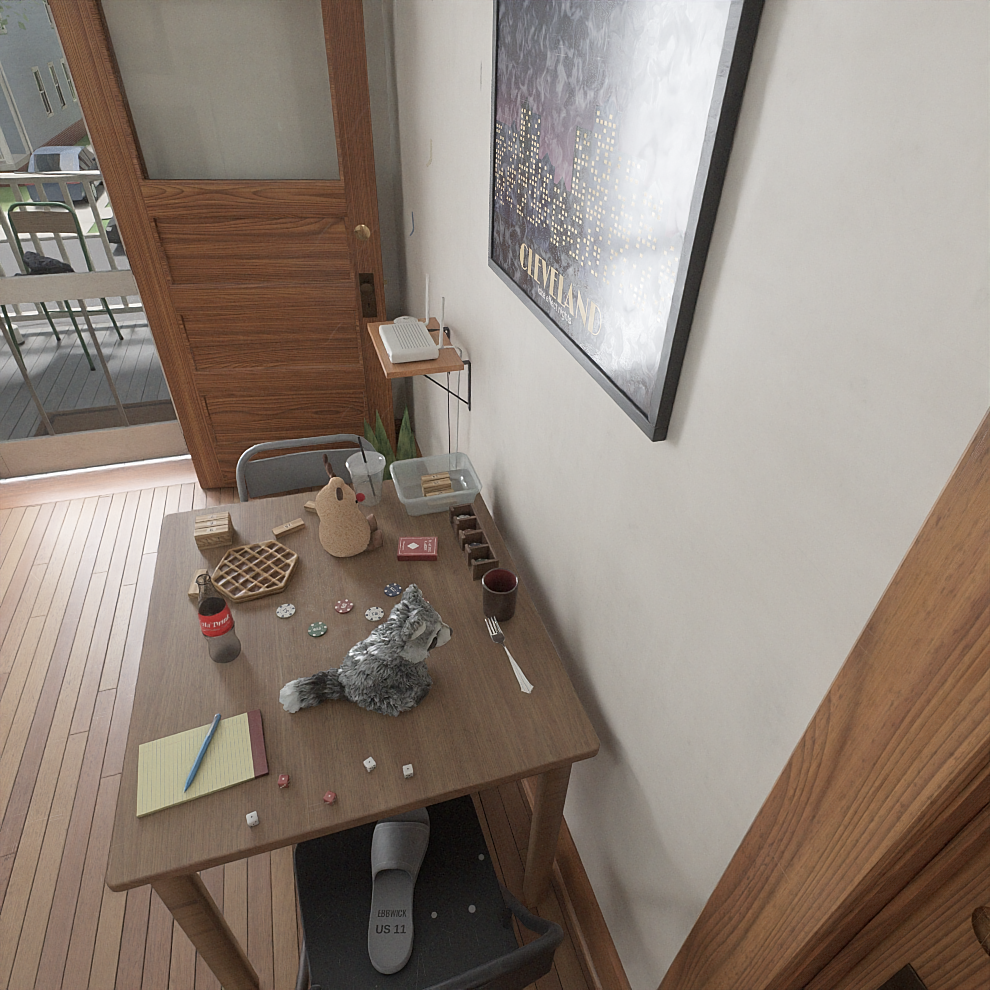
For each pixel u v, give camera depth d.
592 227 0.901
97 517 2.721
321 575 1.442
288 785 1.046
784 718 0.689
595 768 1.296
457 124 1.510
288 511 1.622
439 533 1.569
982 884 0.578
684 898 0.996
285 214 2.242
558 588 1.340
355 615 1.350
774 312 0.607
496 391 1.551
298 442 1.800
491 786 1.166
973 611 0.443
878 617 0.522
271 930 1.523
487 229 1.417
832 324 0.544
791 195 0.564
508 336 1.394
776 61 0.557
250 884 1.601
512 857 1.669
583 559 1.178
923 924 0.650
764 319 0.622
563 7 0.879
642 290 0.800
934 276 0.451
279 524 1.580
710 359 0.714
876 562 0.539
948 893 0.615
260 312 2.441
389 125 2.338
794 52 0.537
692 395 0.759
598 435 1.030
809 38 0.520
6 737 1.902
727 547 0.740
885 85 0.463
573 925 1.543
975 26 0.400
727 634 0.768
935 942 0.639
